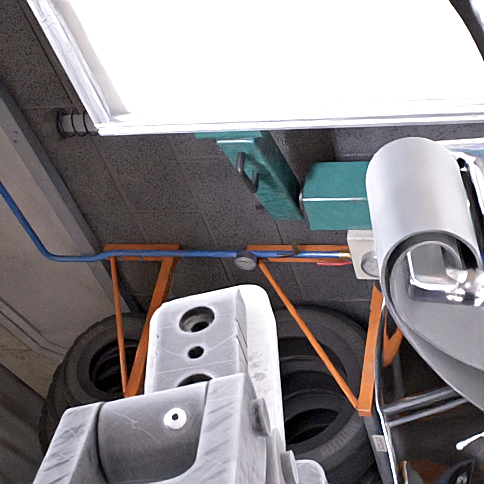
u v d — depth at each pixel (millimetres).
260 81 1087
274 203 2402
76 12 1048
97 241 3056
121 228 2976
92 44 1084
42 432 3268
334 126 1090
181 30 1040
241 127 1122
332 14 984
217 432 106
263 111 1111
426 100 1067
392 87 1058
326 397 3380
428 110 1045
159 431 115
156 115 1153
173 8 1017
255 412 116
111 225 2973
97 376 3268
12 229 3111
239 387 115
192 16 1021
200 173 2673
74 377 2958
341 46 1017
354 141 2443
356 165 2378
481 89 1036
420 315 209
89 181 2805
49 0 1025
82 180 2807
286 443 3481
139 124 1152
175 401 117
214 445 104
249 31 1023
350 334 2915
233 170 2634
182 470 115
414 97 1066
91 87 1118
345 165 2387
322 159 2526
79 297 3393
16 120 2580
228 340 150
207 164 2634
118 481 116
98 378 3233
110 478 116
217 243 2939
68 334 3626
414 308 209
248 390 118
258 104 1123
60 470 107
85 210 2933
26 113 2605
